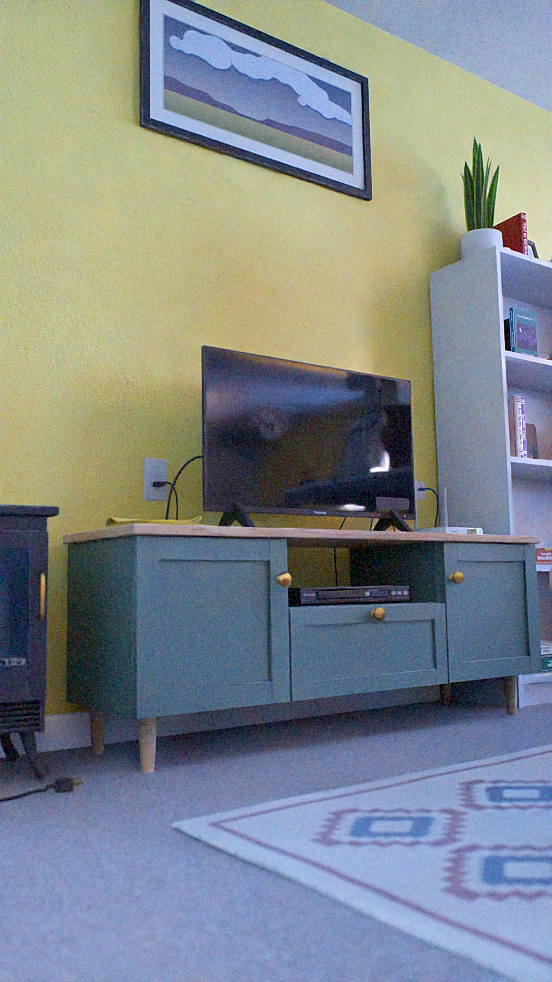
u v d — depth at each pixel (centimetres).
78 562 200.7
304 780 168.2
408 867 113.8
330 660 202.9
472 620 232.9
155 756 195.1
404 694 272.2
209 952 89.6
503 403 269.8
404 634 217.7
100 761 190.6
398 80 303.1
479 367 278.8
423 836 127.7
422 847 122.4
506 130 336.9
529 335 288.7
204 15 253.8
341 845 123.4
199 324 243.0
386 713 253.6
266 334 256.6
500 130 334.7
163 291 237.2
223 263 250.2
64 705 208.3
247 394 221.0
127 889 108.9
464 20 297.0
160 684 176.4
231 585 189.0
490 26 300.4
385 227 291.3
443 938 90.0
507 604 242.0
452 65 321.7
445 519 273.3
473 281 282.9
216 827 133.3
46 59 224.0
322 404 235.4
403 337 290.7
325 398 236.2
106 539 188.3
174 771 178.7
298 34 277.4
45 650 171.4
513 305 323.0
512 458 270.1
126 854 123.3
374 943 91.1
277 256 262.3
